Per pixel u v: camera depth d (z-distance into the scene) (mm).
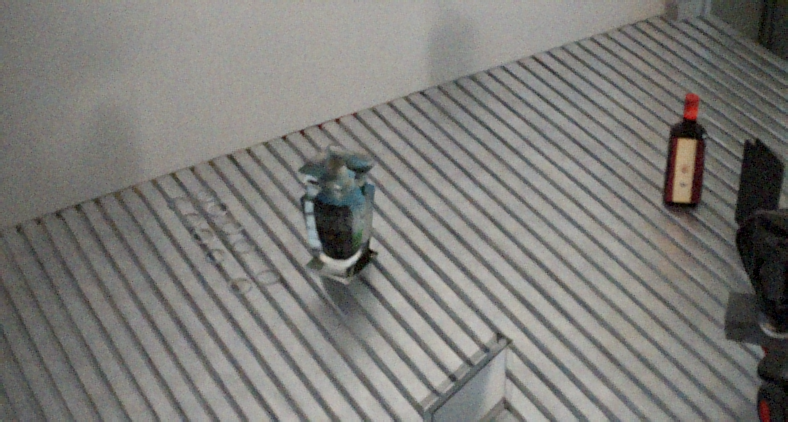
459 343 1689
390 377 1659
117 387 1639
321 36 2037
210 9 1914
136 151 1970
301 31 2014
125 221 1923
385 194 1979
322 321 1732
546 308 1738
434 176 1991
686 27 2347
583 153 2029
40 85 1833
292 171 2024
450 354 1672
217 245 1871
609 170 2004
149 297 1781
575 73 2236
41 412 1614
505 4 2190
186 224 1909
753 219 1401
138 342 1718
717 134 2061
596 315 1730
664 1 2375
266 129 2072
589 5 2286
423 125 2106
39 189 1915
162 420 1590
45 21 1788
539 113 2135
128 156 1967
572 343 1681
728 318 1473
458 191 1979
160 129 1972
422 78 2179
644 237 1859
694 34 2325
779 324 1398
